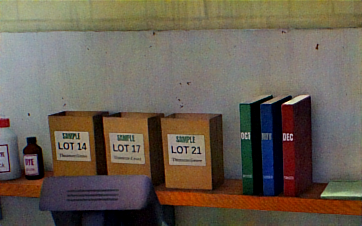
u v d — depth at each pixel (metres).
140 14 2.532
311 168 2.419
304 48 2.374
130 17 2.545
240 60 2.442
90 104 2.632
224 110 2.494
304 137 2.329
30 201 2.788
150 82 2.550
